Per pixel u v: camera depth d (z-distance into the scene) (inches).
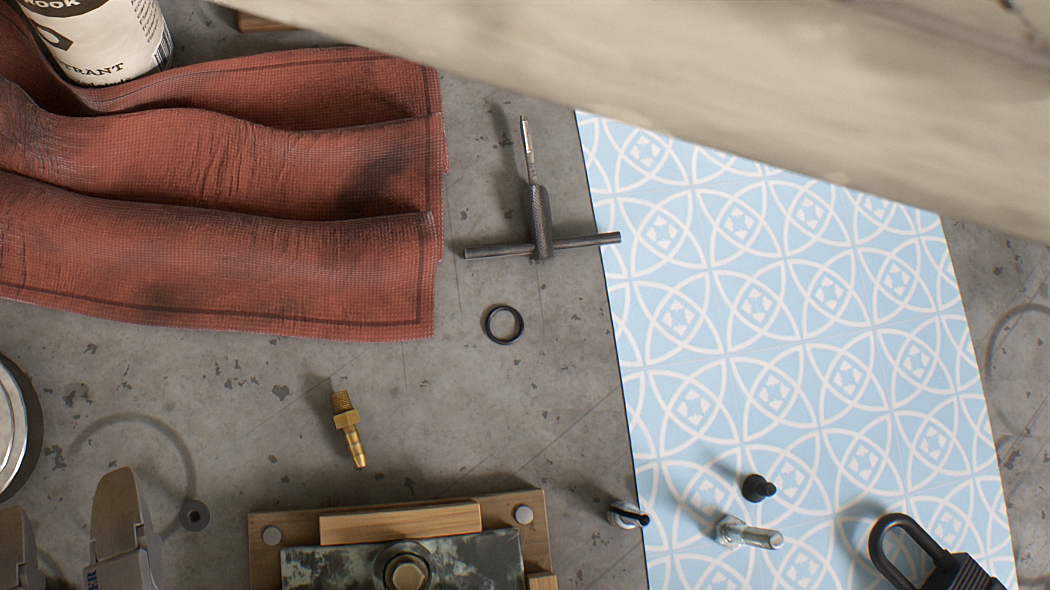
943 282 17.38
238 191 18.88
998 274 17.39
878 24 2.36
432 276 17.58
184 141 18.97
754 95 2.96
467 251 18.03
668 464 15.90
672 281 17.78
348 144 18.34
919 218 18.18
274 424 16.58
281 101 19.89
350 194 18.80
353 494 15.88
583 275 17.95
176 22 21.09
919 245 17.86
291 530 15.16
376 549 14.70
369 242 17.35
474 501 15.22
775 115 3.03
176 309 17.60
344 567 14.55
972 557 14.27
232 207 18.73
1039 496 14.73
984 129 2.60
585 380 16.86
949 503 14.92
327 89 20.06
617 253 18.13
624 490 15.72
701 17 2.66
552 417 16.52
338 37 3.71
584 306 17.63
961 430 15.68
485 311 17.64
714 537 15.05
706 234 18.26
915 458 15.50
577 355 17.12
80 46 16.37
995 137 2.61
